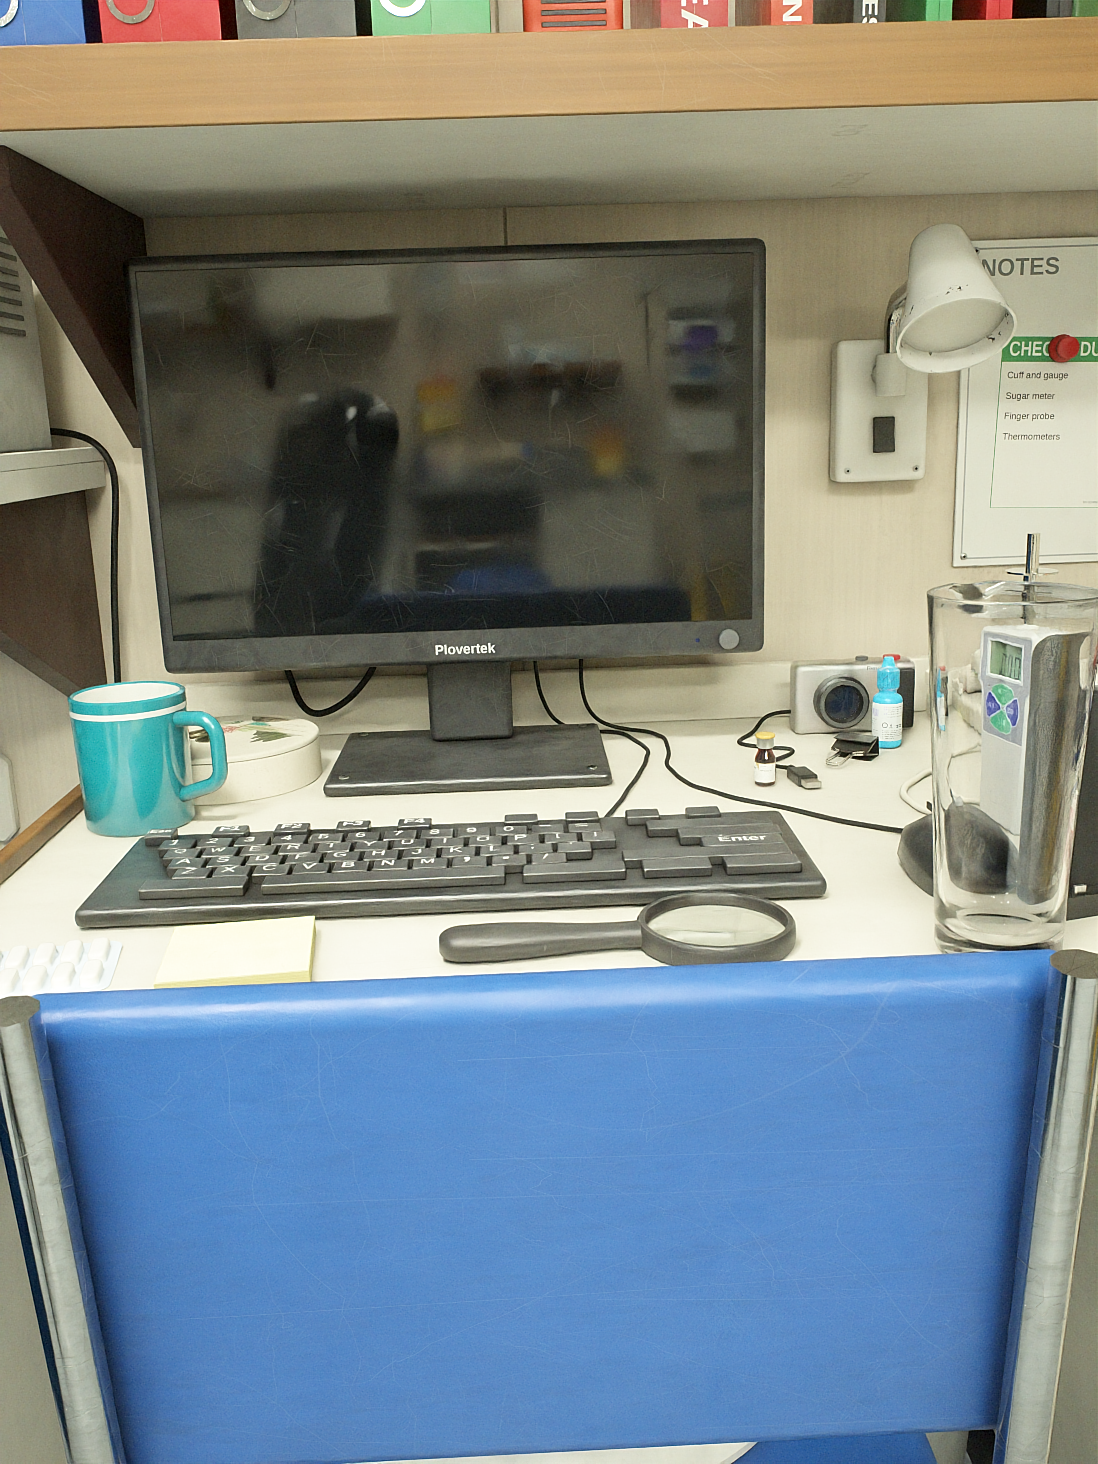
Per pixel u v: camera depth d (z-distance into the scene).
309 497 1.013
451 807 0.964
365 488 1.013
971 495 1.184
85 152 0.839
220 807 0.983
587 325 0.990
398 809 0.963
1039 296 1.145
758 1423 0.558
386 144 0.845
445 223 1.121
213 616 1.032
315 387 0.994
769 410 1.167
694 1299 0.534
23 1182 0.474
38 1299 0.494
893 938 0.701
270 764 1.000
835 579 1.205
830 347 1.156
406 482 1.013
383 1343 0.536
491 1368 0.542
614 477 1.017
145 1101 0.492
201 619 1.033
